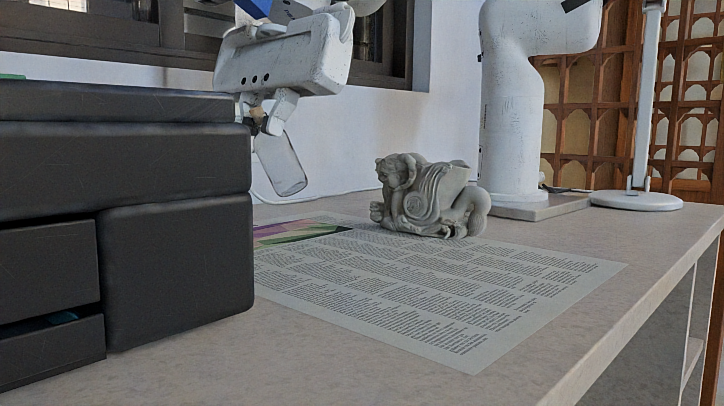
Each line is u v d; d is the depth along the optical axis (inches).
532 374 10.55
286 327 12.78
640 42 49.51
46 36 24.34
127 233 10.47
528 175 30.46
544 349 11.74
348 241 22.12
